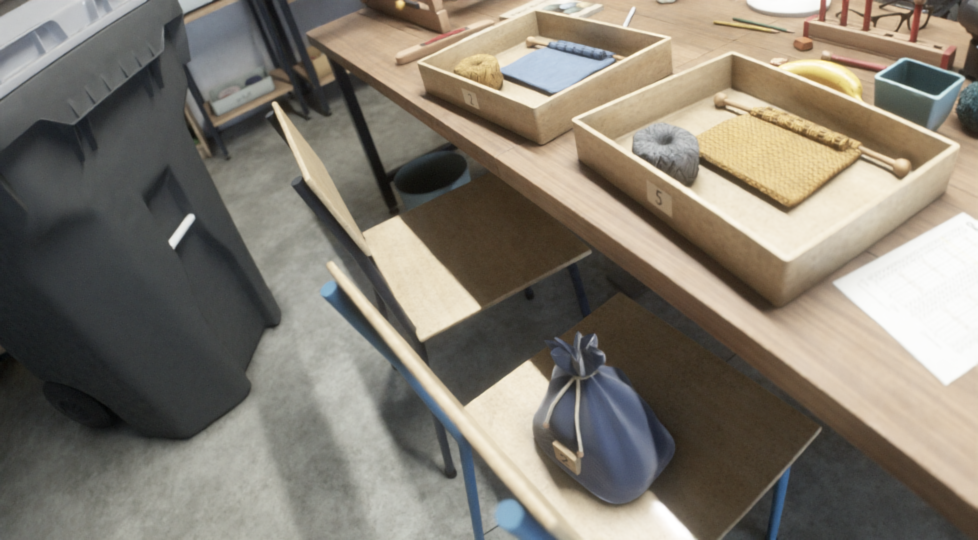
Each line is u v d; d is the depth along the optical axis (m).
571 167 0.781
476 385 1.462
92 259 1.133
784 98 0.748
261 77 3.107
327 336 1.730
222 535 1.271
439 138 2.539
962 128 0.651
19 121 0.862
